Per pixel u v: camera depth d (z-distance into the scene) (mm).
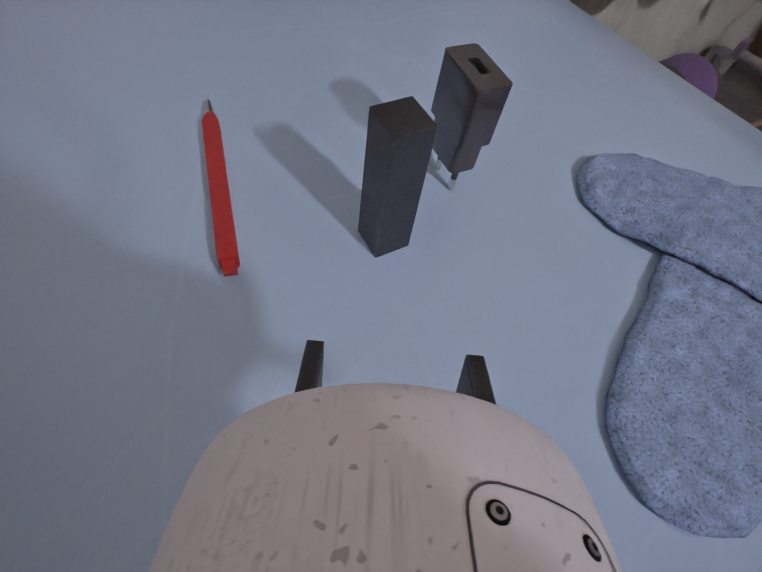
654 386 222
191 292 228
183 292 227
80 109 285
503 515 62
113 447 187
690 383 225
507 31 395
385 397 77
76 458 183
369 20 379
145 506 177
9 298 215
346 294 238
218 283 232
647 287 264
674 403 218
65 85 295
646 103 362
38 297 217
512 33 395
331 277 242
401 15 389
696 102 371
